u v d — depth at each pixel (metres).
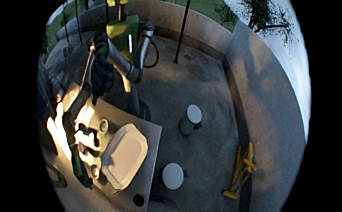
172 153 1.401
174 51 2.921
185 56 2.911
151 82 2.043
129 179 0.440
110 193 0.349
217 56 3.334
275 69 0.834
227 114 2.081
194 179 1.233
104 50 0.192
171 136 1.545
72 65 1.675
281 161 0.376
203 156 1.461
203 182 1.218
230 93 2.547
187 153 1.446
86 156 0.393
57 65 1.337
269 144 0.801
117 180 0.414
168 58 2.641
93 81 0.175
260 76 1.316
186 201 1.025
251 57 1.649
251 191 0.803
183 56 2.882
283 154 0.379
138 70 0.546
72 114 0.189
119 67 0.388
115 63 0.356
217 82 2.635
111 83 0.206
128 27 0.525
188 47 3.315
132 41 0.616
